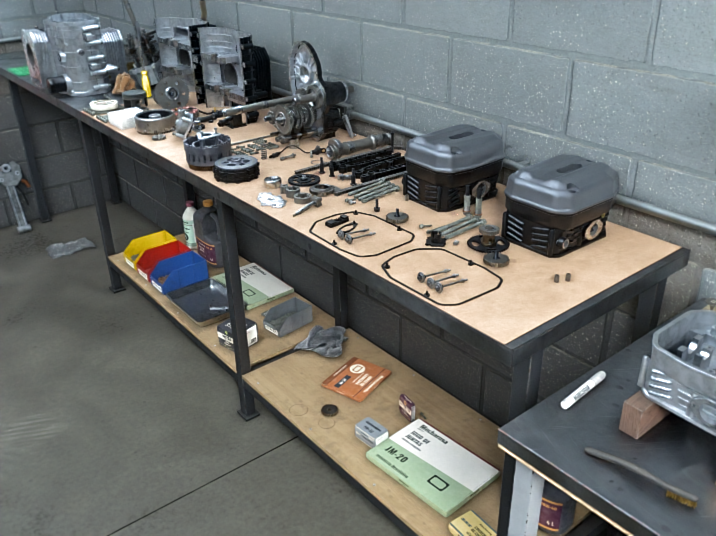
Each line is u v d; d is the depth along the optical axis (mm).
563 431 1202
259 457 2451
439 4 1955
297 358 2631
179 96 2721
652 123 1570
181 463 2431
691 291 1623
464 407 2359
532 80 1789
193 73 2768
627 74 1581
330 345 2692
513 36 1793
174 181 3843
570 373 1993
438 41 2001
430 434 2211
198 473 2387
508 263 1520
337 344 2665
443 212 1795
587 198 1522
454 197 1790
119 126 2518
